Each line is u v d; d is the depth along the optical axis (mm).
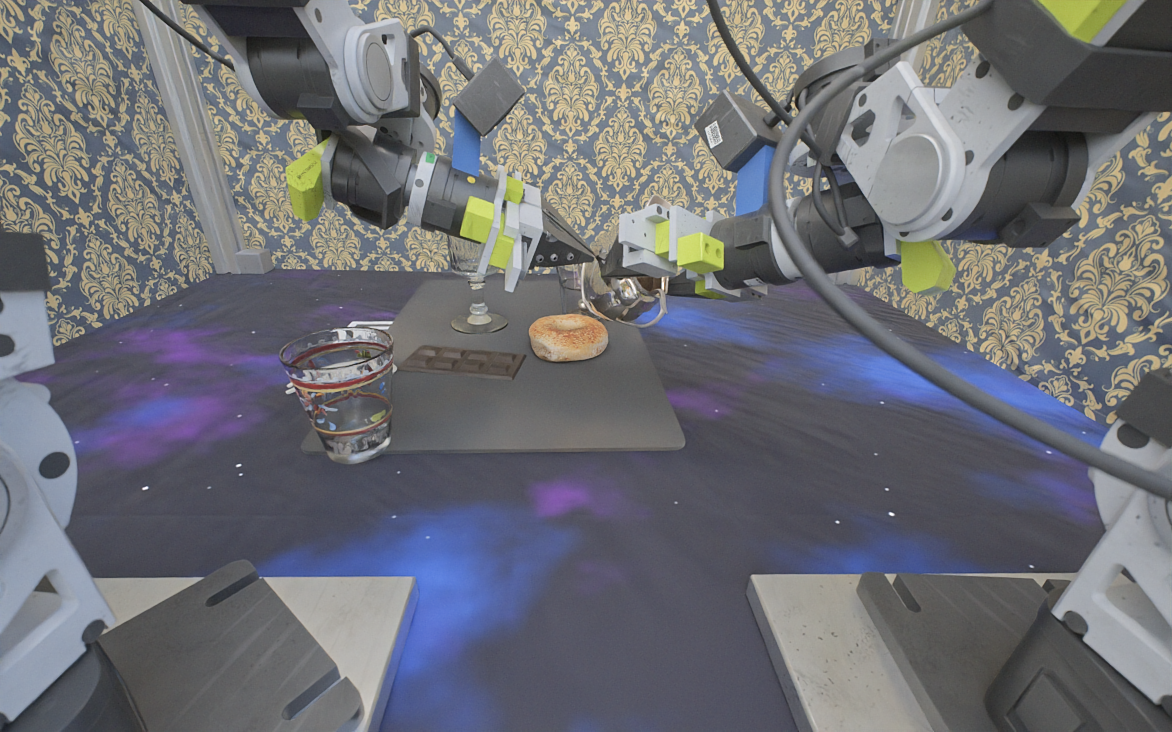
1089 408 502
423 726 232
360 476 391
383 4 722
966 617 261
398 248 884
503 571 313
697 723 237
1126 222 471
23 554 144
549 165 828
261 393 500
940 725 216
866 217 294
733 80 779
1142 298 457
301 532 337
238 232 852
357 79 296
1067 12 173
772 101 260
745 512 366
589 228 877
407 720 235
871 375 574
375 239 875
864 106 266
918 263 292
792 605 276
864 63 163
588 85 776
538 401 493
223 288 787
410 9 725
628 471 405
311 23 262
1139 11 166
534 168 830
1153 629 172
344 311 711
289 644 237
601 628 280
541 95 781
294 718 209
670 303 781
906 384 556
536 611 288
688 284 473
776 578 292
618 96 785
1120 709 164
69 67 597
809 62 771
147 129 710
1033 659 196
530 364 566
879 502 380
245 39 289
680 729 234
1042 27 179
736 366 585
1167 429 155
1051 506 381
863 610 274
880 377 570
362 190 378
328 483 382
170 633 241
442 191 385
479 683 251
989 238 248
